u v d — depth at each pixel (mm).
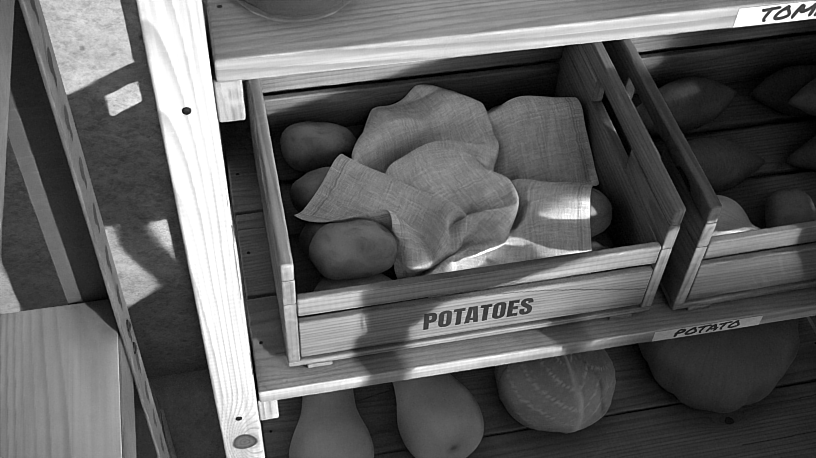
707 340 1312
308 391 980
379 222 1008
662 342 1337
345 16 693
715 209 919
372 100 1141
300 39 676
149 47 639
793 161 1141
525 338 1014
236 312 861
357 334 957
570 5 709
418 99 1137
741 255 995
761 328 1318
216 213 765
